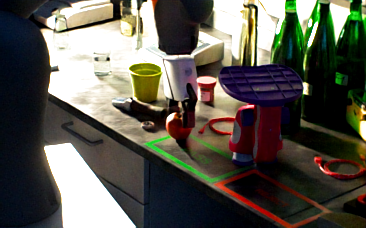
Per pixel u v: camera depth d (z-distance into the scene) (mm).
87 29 3348
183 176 2510
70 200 2430
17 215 2316
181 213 2851
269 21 3203
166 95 2657
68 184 2498
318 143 2649
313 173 2505
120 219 2357
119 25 3386
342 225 2234
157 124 2731
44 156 2360
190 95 2573
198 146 2622
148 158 2606
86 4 3356
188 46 2573
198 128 2714
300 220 2308
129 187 2785
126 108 2802
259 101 2352
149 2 2579
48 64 2243
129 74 3025
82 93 2899
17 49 2183
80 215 2370
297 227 2281
